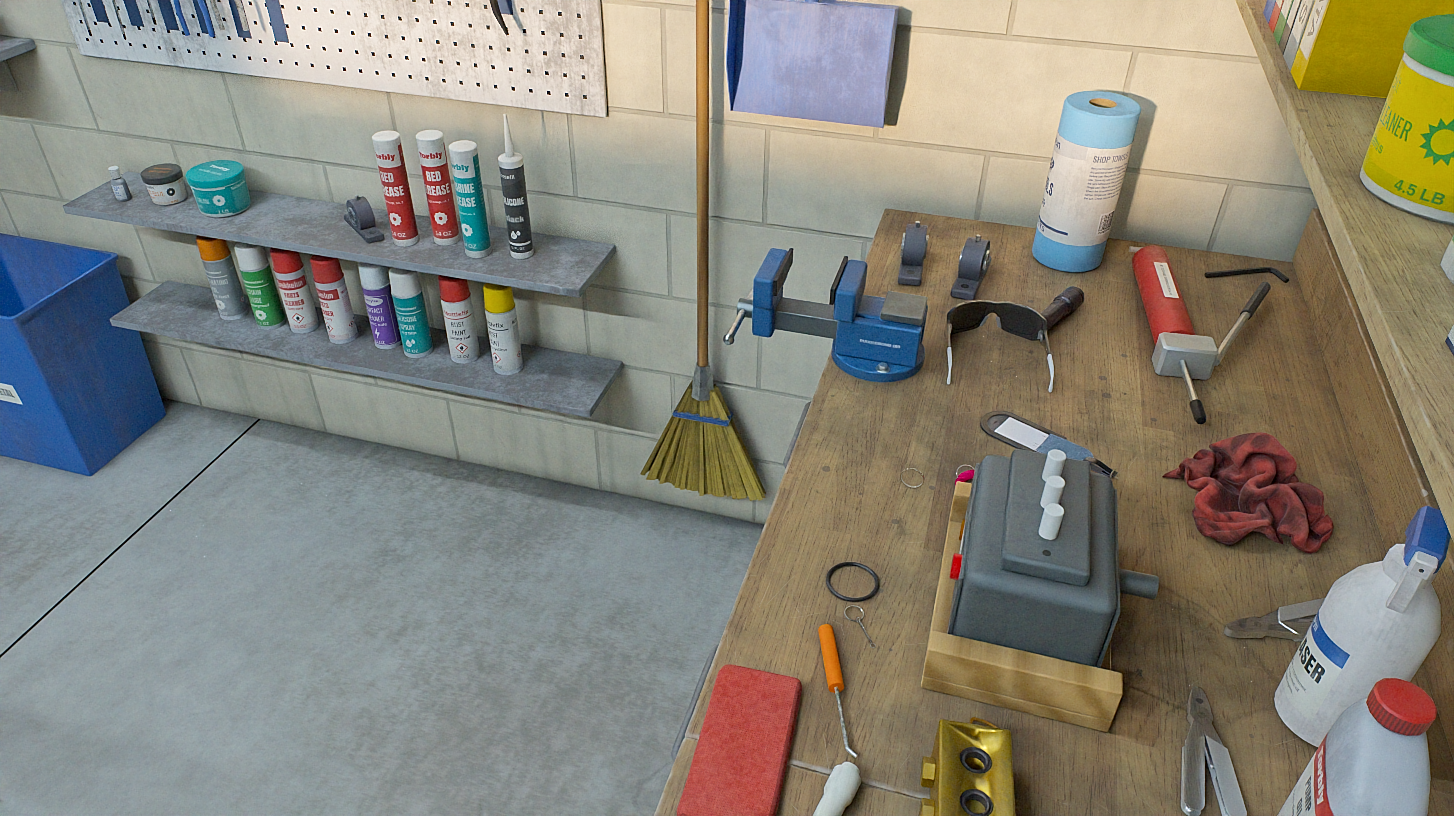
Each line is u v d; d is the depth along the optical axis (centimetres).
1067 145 158.9
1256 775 93.6
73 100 235.5
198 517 250.9
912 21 171.3
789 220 199.7
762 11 175.2
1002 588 94.7
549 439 254.4
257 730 201.7
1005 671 96.3
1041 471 103.8
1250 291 164.7
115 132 237.4
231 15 208.3
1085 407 139.1
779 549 116.8
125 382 267.3
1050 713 97.9
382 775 193.8
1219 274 168.1
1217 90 163.8
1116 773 93.7
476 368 230.0
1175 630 107.4
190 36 214.3
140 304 251.5
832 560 115.4
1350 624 88.0
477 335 241.2
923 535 118.8
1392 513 116.9
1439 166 80.6
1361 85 105.9
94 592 230.8
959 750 88.9
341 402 269.1
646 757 197.2
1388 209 84.7
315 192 230.4
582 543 244.4
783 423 229.6
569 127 201.9
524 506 254.8
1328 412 138.5
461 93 203.2
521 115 203.5
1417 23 82.9
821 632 105.2
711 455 231.9
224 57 214.8
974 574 95.5
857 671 102.9
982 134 178.9
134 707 205.9
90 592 230.8
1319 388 143.0
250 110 222.4
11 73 236.3
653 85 191.6
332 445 273.9
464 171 197.9
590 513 252.9
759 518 249.1
